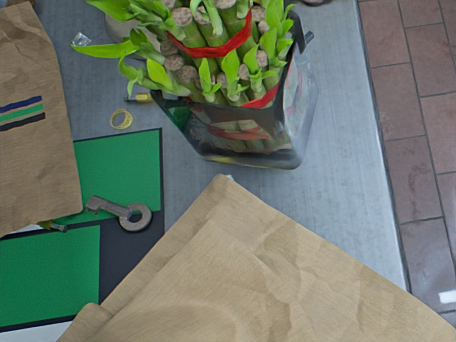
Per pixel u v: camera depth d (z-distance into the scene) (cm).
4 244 50.2
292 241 49.7
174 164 52.9
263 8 44.3
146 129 54.3
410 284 136.9
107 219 50.9
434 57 160.5
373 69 159.3
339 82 55.9
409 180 146.8
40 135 54.0
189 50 40.0
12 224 50.3
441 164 148.4
